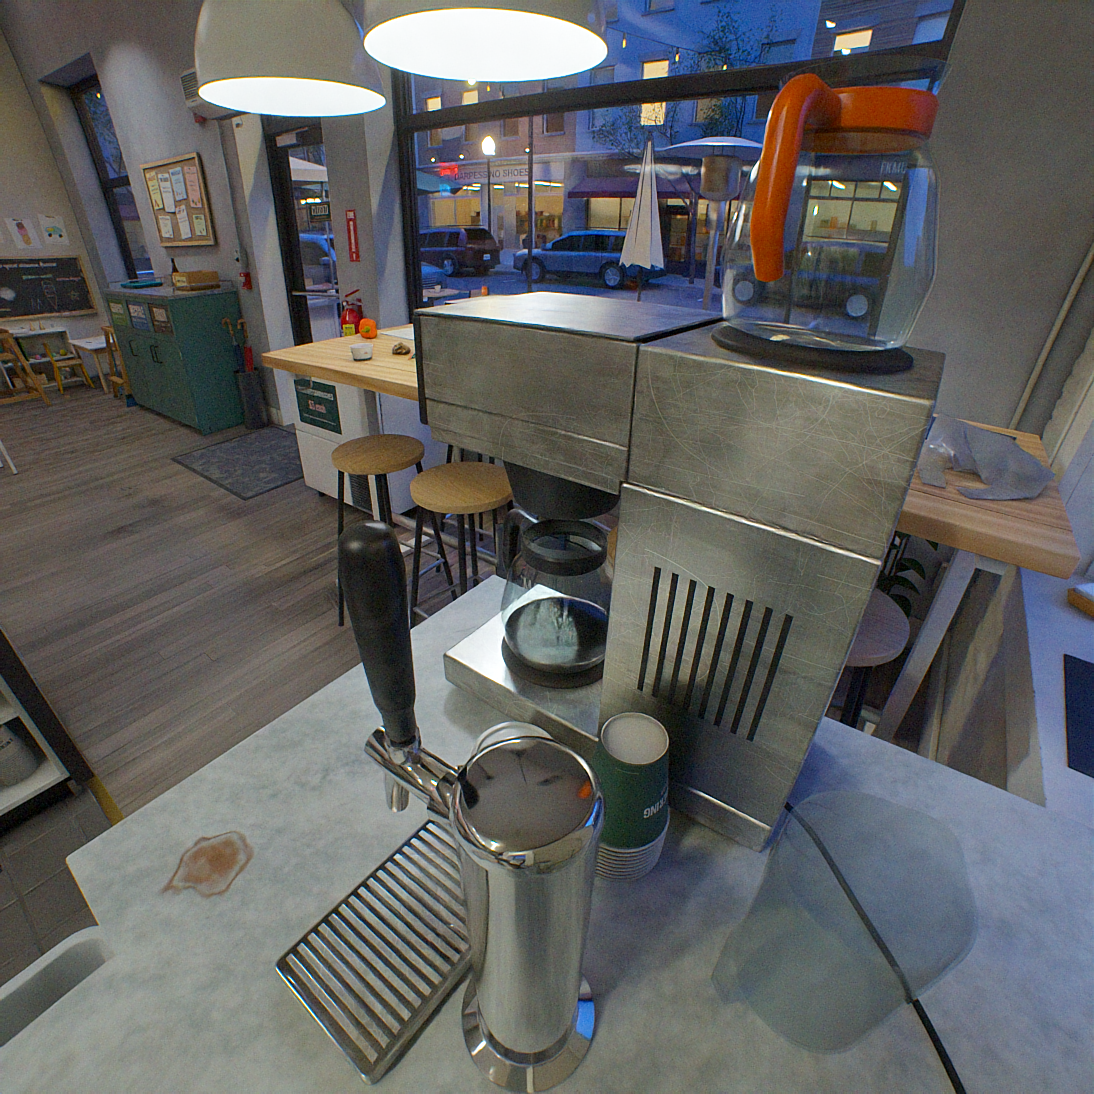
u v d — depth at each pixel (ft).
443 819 0.978
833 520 1.203
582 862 0.824
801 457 1.193
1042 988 1.424
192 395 13.725
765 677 1.473
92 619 7.490
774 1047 1.313
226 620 7.608
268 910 1.598
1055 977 1.447
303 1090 1.230
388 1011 1.369
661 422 1.367
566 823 0.810
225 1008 1.366
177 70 11.776
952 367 5.766
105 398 17.846
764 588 1.374
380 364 5.889
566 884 0.826
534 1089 1.230
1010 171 4.859
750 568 1.376
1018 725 3.200
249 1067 1.264
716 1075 1.266
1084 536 4.153
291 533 9.800
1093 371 4.157
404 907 1.571
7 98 16.634
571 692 2.217
